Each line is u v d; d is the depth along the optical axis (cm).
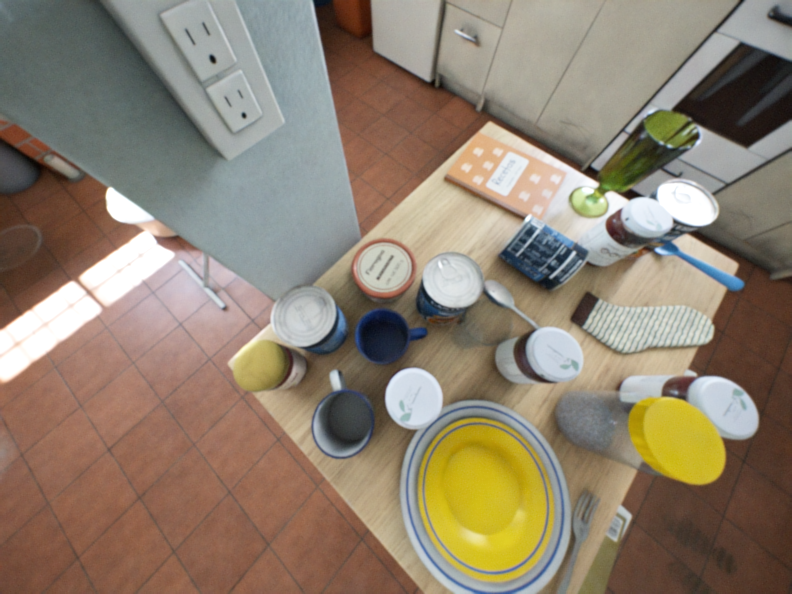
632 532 93.5
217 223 29.8
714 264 48.1
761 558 91.2
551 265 39.9
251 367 31.5
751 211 114.2
